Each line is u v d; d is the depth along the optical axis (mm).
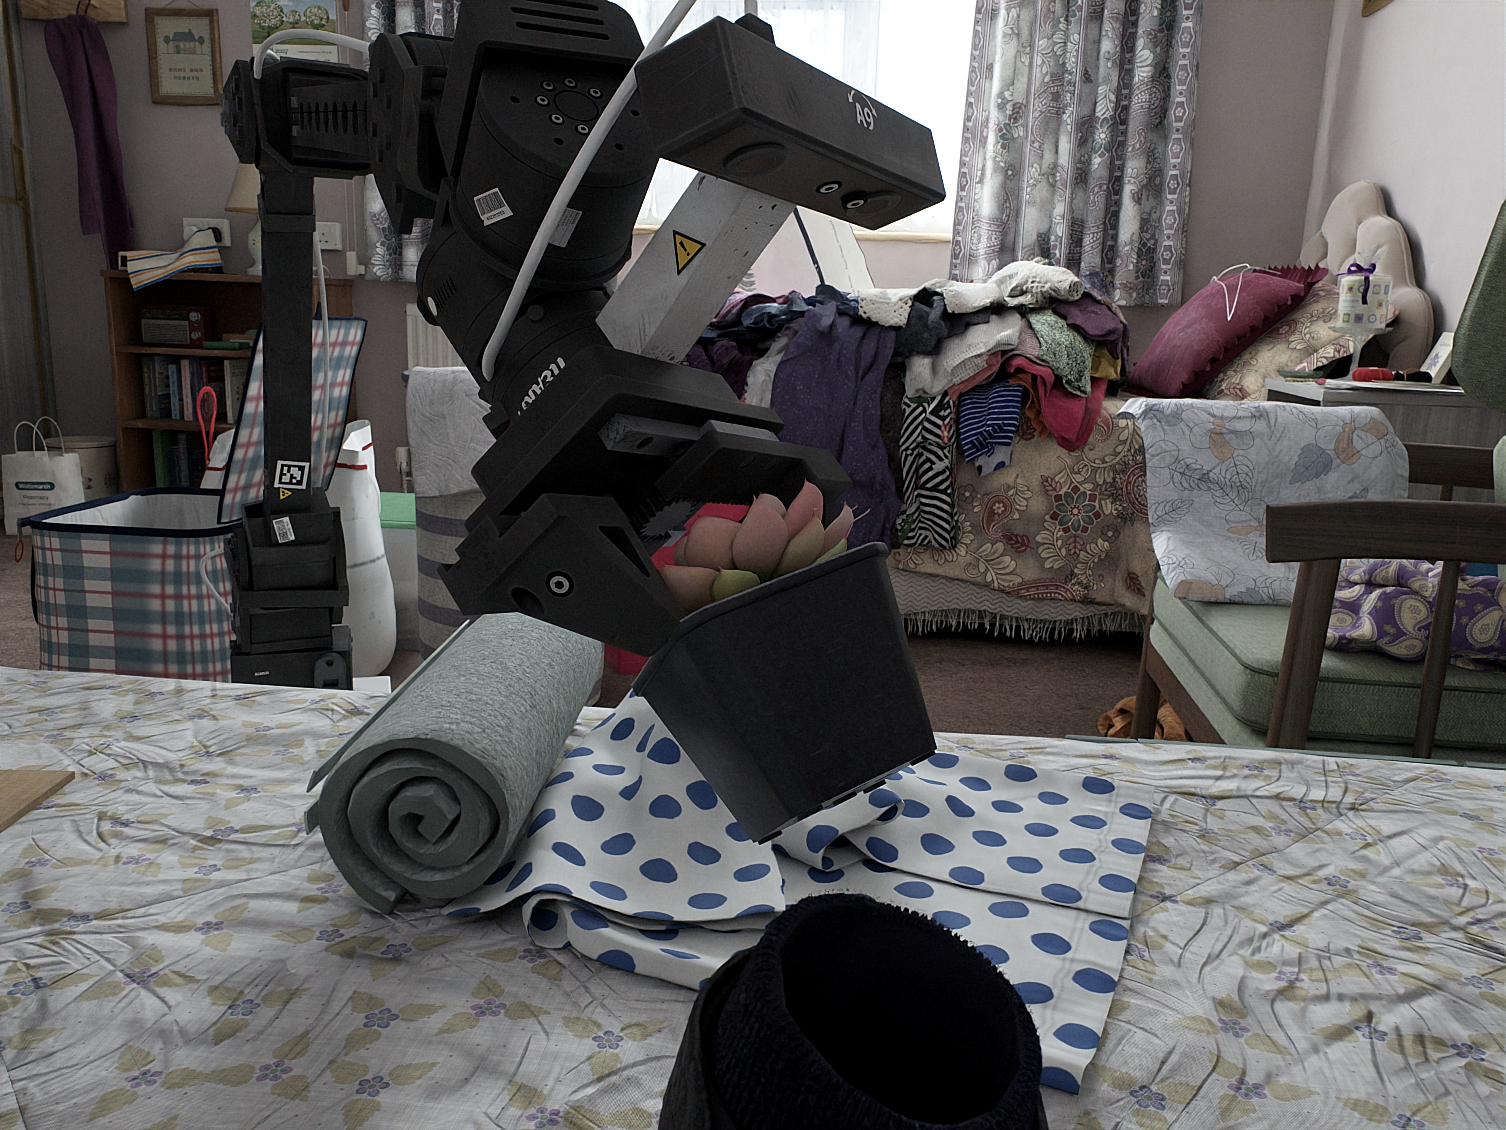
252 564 1005
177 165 4064
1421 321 2744
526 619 648
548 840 520
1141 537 2861
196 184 4071
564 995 444
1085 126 3671
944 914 509
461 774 489
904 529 2877
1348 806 639
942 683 2665
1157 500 1782
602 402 350
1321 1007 457
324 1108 379
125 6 3964
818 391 2830
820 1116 151
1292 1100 403
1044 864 552
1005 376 2929
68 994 436
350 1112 378
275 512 1008
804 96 335
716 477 397
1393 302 2816
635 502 398
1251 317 2949
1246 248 3751
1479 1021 451
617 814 558
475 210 378
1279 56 3631
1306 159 3681
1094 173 3611
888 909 186
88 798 597
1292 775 678
